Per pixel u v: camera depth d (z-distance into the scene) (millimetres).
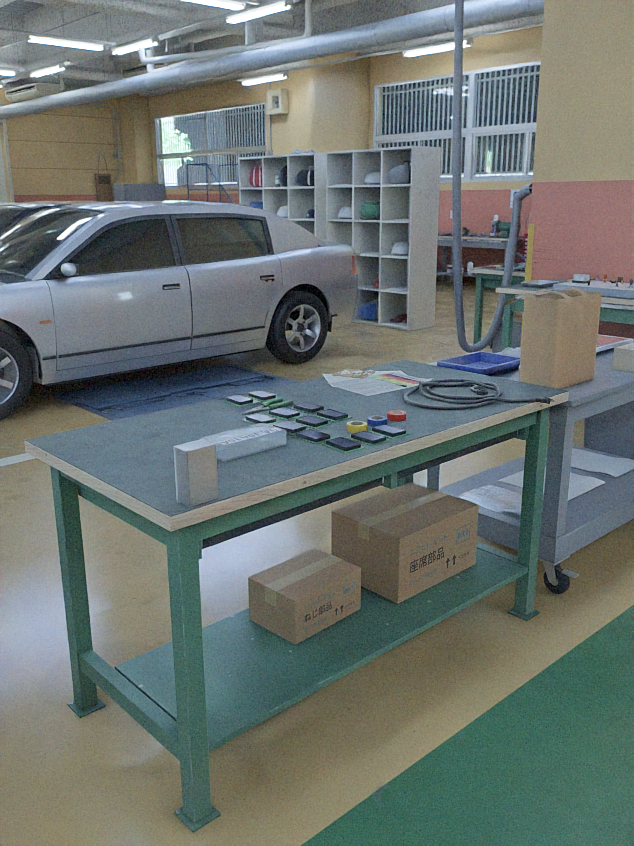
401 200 8628
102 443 2005
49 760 2033
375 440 1977
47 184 18421
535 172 5817
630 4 5093
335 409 2308
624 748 2059
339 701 2262
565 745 2072
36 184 18248
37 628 2659
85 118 18720
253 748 2072
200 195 18191
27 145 17934
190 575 1659
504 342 5461
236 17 10244
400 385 2590
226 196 17475
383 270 8656
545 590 2888
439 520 2489
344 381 2651
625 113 5249
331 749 2066
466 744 2078
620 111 5271
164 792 1921
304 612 2202
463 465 4235
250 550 3235
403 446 1994
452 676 2375
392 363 2939
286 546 3269
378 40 8870
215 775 1976
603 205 5479
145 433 2087
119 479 1747
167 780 1960
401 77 13303
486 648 2521
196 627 1699
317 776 1970
